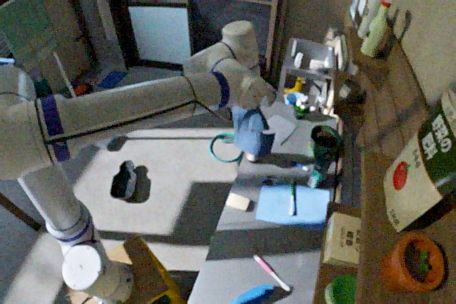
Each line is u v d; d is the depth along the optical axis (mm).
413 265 304
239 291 846
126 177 2105
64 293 1494
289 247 945
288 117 1397
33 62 1243
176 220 1875
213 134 2414
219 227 1004
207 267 903
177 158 2240
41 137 360
